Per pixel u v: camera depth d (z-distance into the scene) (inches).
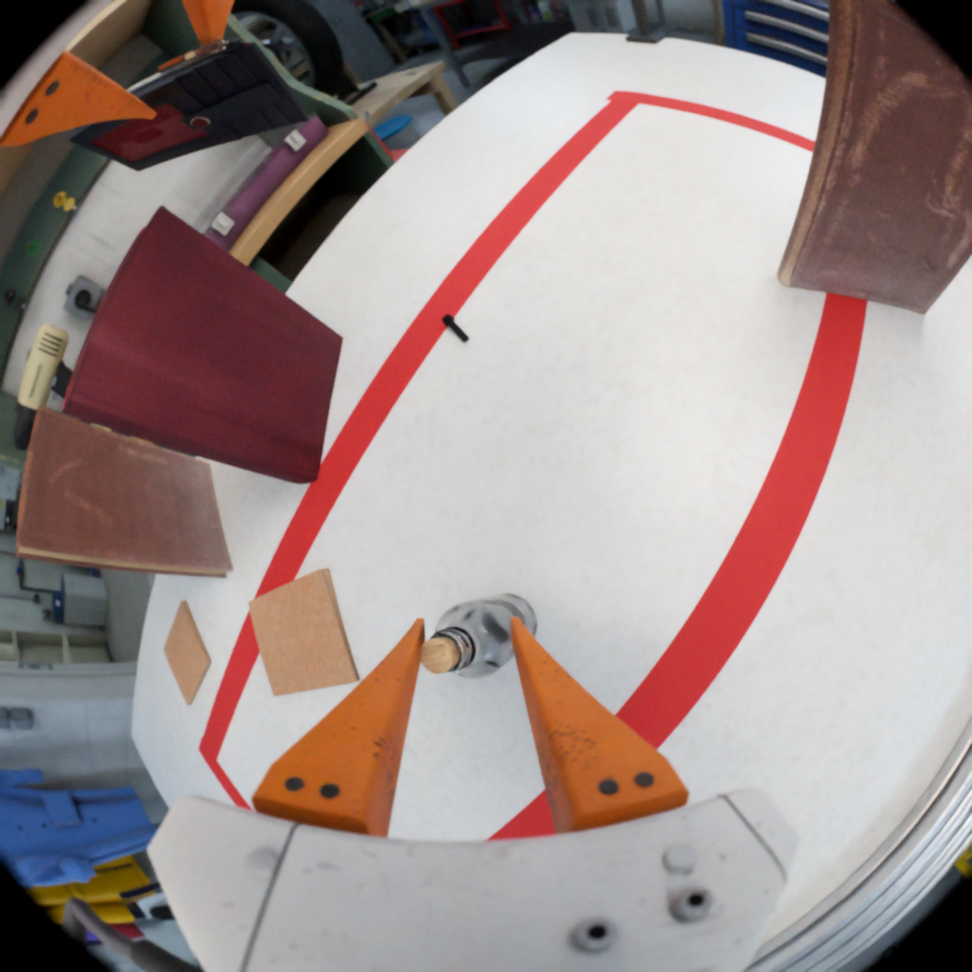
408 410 11.79
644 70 12.30
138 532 10.02
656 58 12.34
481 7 75.55
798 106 8.61
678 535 8.36
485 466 10.47
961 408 5.29
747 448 8.12
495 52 62.69
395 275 13.55
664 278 9.72
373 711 3.55
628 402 9.44
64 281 14.45
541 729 3.58
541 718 3.65
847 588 6.41
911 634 5.20
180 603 14.58
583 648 8.57
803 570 7.01
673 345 9.28
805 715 6.07
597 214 11.00
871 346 6.99
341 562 11.54
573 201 11.47
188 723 13.58
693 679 7.45
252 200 16.75
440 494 10.77
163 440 7.47
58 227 11.11
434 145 15.56
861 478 6.75
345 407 12.83
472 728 9.00
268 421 10.44
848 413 7.13
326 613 11.05
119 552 8.82
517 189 12.52
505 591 9.55
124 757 33.43
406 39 92.88
